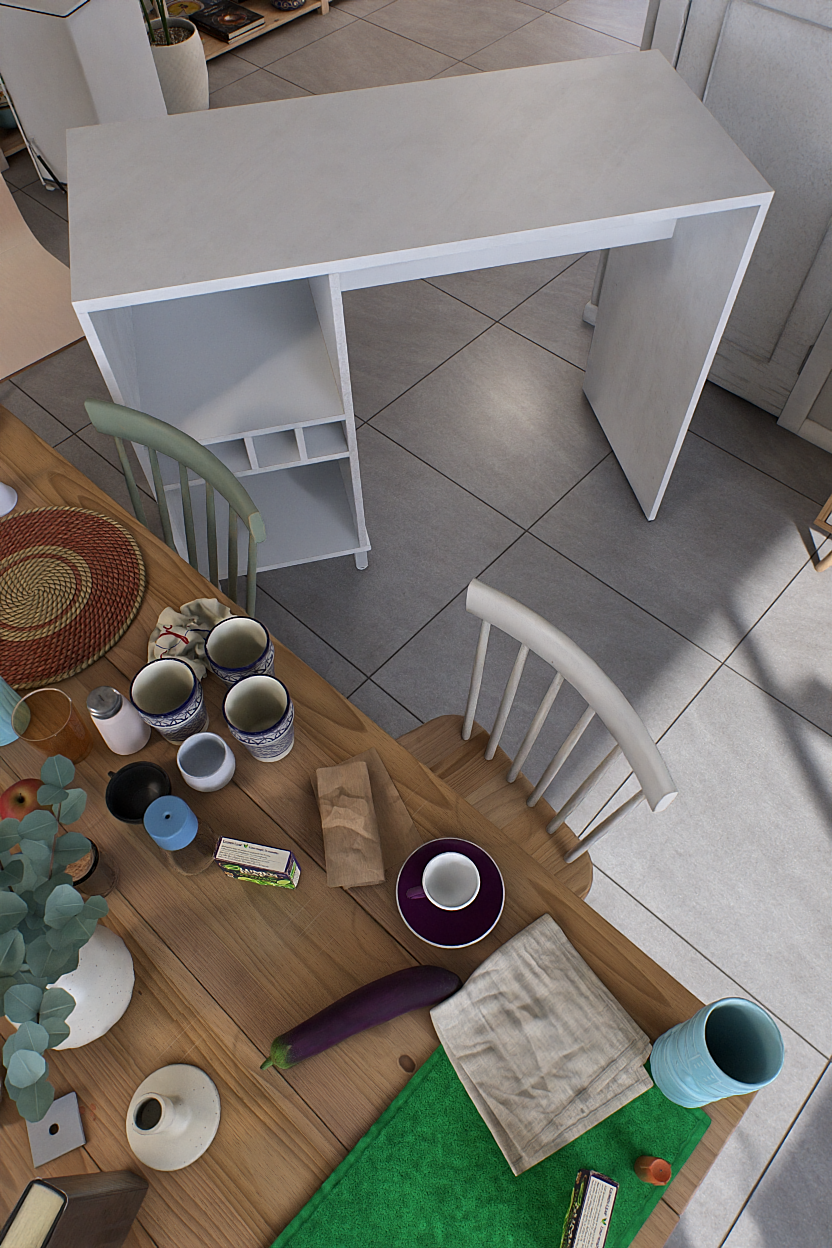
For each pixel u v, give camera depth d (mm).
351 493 1900
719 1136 833
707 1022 816
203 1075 859
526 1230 791
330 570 2130
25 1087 546
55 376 2525
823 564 2082
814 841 1745
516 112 1577
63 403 2464
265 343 1738
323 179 1467
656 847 1743
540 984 901
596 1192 746
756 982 1602
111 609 1169
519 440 2360
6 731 1046
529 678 1958
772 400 2355
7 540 1236
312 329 1759
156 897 964
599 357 2281
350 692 1945
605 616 2045
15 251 2134
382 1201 805
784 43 1764
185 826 880
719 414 2403
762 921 1662
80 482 1302
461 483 2278
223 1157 829
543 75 1649
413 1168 818
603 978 911
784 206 1983
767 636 2009
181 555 1865
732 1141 1466
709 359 1737
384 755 1053
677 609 2053
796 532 2174
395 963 923
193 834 907
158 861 986
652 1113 840
